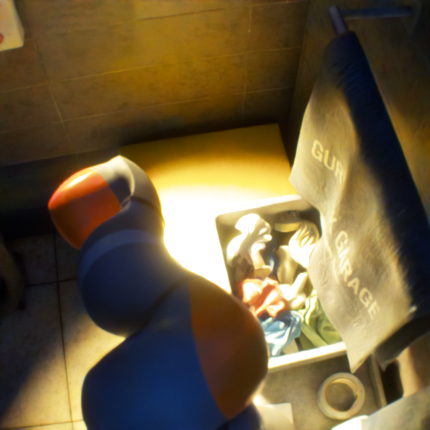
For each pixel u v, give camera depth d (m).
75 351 2.299
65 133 1.897
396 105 1.111
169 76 1.739
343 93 0.881
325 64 0.927
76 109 1.795
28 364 2.272
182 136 1.989
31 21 1.425
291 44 1.698
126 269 0.705
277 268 1.484
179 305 0.631
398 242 0.767
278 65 1.779
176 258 1.449
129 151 1.959
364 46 1.217
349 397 1.369
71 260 2.469
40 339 2.318
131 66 1.666
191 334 0.588
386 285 0.861
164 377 0.565
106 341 2.319
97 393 0.580
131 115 1.879
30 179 2.105
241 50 1.688
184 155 1.951
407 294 0.749
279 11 1.563
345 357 1.412
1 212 2.279
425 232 0.742
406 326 0.930
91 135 1.936
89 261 0.745
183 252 1.534
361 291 0.961
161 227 0.845
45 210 2.333
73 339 2.321
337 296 1.068
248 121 2.030
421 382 1.181
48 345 2.308
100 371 0.593
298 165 1.203
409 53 1.004
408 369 1.252
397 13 0.941
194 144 1.970
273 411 0.973
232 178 1.914
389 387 1.397
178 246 1.541
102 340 2.320
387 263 0.826
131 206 0.821
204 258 1.527
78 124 1.867
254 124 2.053
